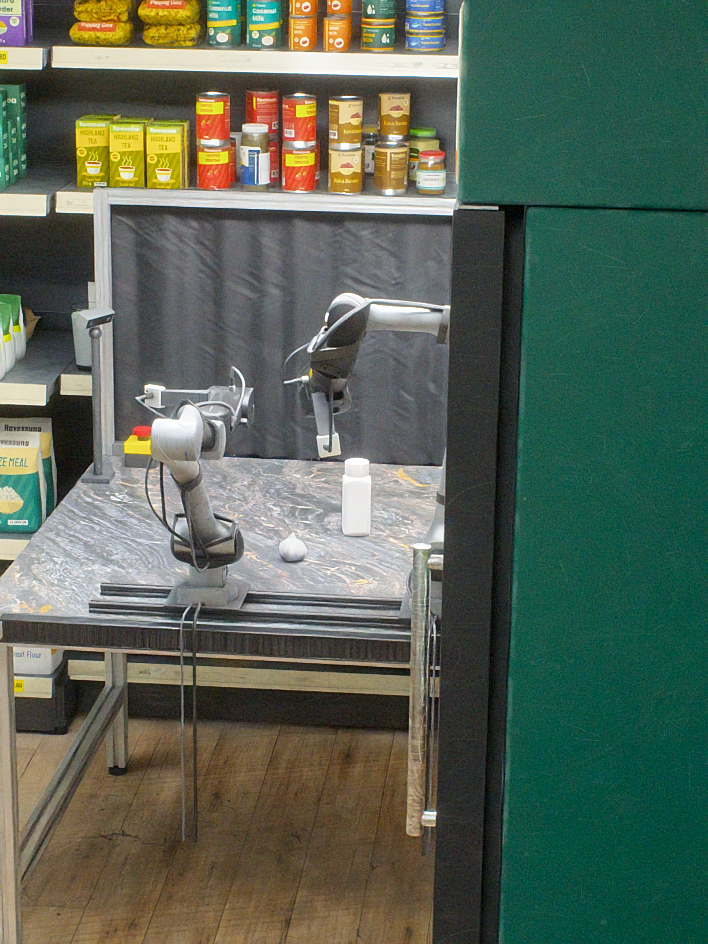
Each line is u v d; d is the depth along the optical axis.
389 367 4.689
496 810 2.087
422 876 4.507
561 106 1.877
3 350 4.946
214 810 4.792
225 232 4.636
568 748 2.048
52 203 4.876
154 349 4.726
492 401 1.958
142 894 4.413
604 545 1.987
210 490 4.527
